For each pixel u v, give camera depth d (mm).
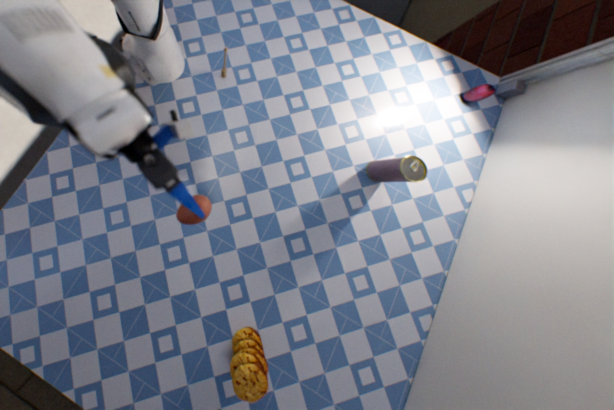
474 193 483
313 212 469
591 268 302
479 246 427
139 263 442
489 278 390
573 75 434
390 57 548
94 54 163
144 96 514
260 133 502
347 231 463
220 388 404
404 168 402
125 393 399
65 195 466
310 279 443
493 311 365
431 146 504
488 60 680
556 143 403
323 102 520
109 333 417
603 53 395
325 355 417
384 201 477
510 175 441
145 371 406
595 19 487
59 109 162
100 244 448
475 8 870
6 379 694
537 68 479
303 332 424
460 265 438
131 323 421
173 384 403
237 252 450
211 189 474
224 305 431
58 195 465
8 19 121
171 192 207
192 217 288
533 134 442
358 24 565
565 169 375
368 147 500
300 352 418
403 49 553
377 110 519
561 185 370
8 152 1233
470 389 343
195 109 510
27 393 691
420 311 436
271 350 417
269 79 529
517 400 301
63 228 453
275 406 400
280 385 406
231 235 457
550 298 320
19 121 1270
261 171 484
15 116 1276
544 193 383
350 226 465
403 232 465
